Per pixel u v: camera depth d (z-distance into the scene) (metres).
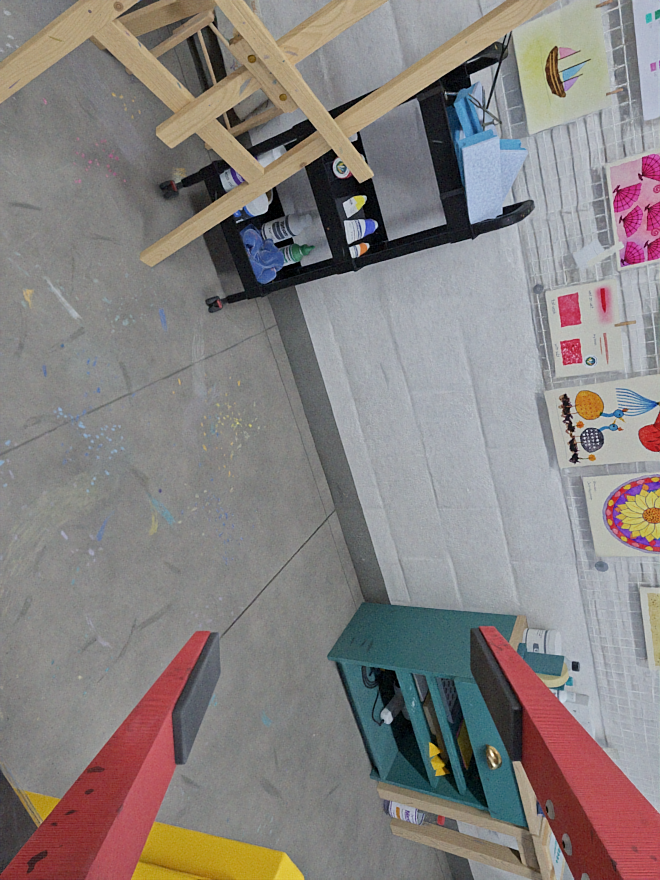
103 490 1.292
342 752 2.029
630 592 1.668
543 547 1.766
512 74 1.296
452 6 1.298
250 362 1.761
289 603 1.835
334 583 2.066
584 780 0.081
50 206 1.234
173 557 1.448
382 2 0.865
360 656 1.939
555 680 1.657
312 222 1.676
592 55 1.197
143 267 1.436
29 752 1.111
